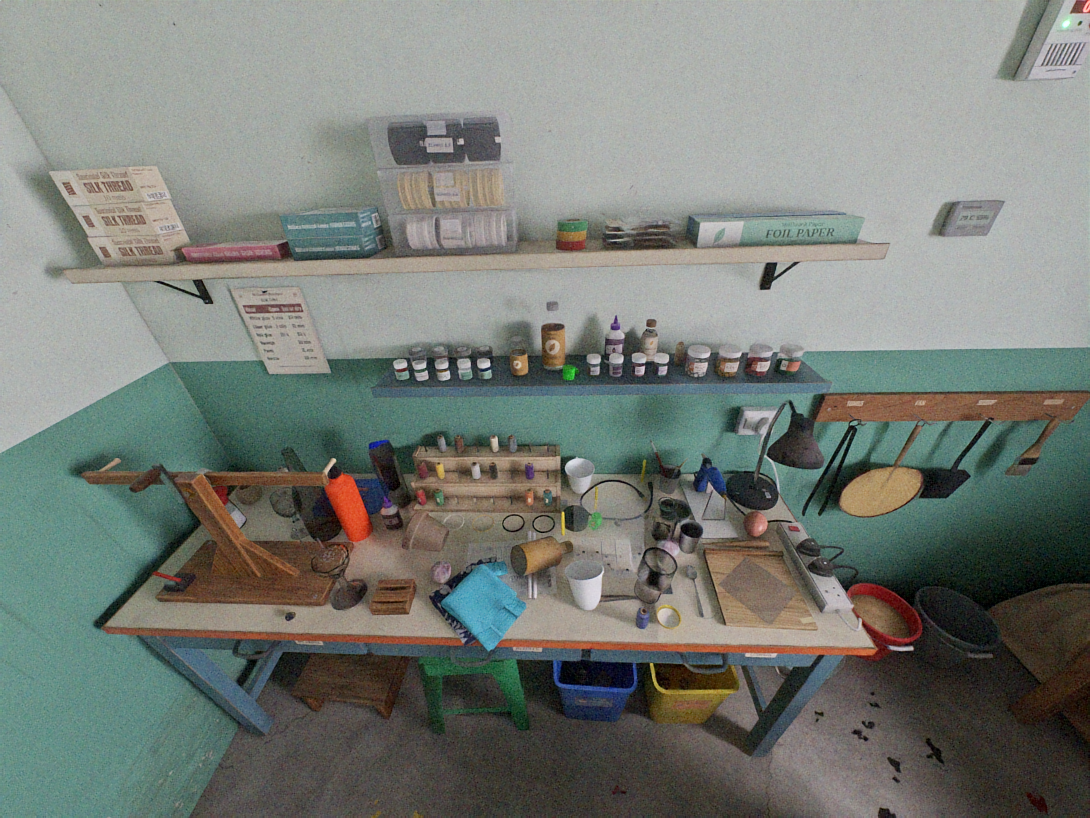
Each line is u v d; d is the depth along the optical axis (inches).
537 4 28.33
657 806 47.31
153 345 44.48
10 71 31.69
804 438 36.14
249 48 30.34
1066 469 49.13
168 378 46.17
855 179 33.33
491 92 31.23
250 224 37.47
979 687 56.07
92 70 31.47
